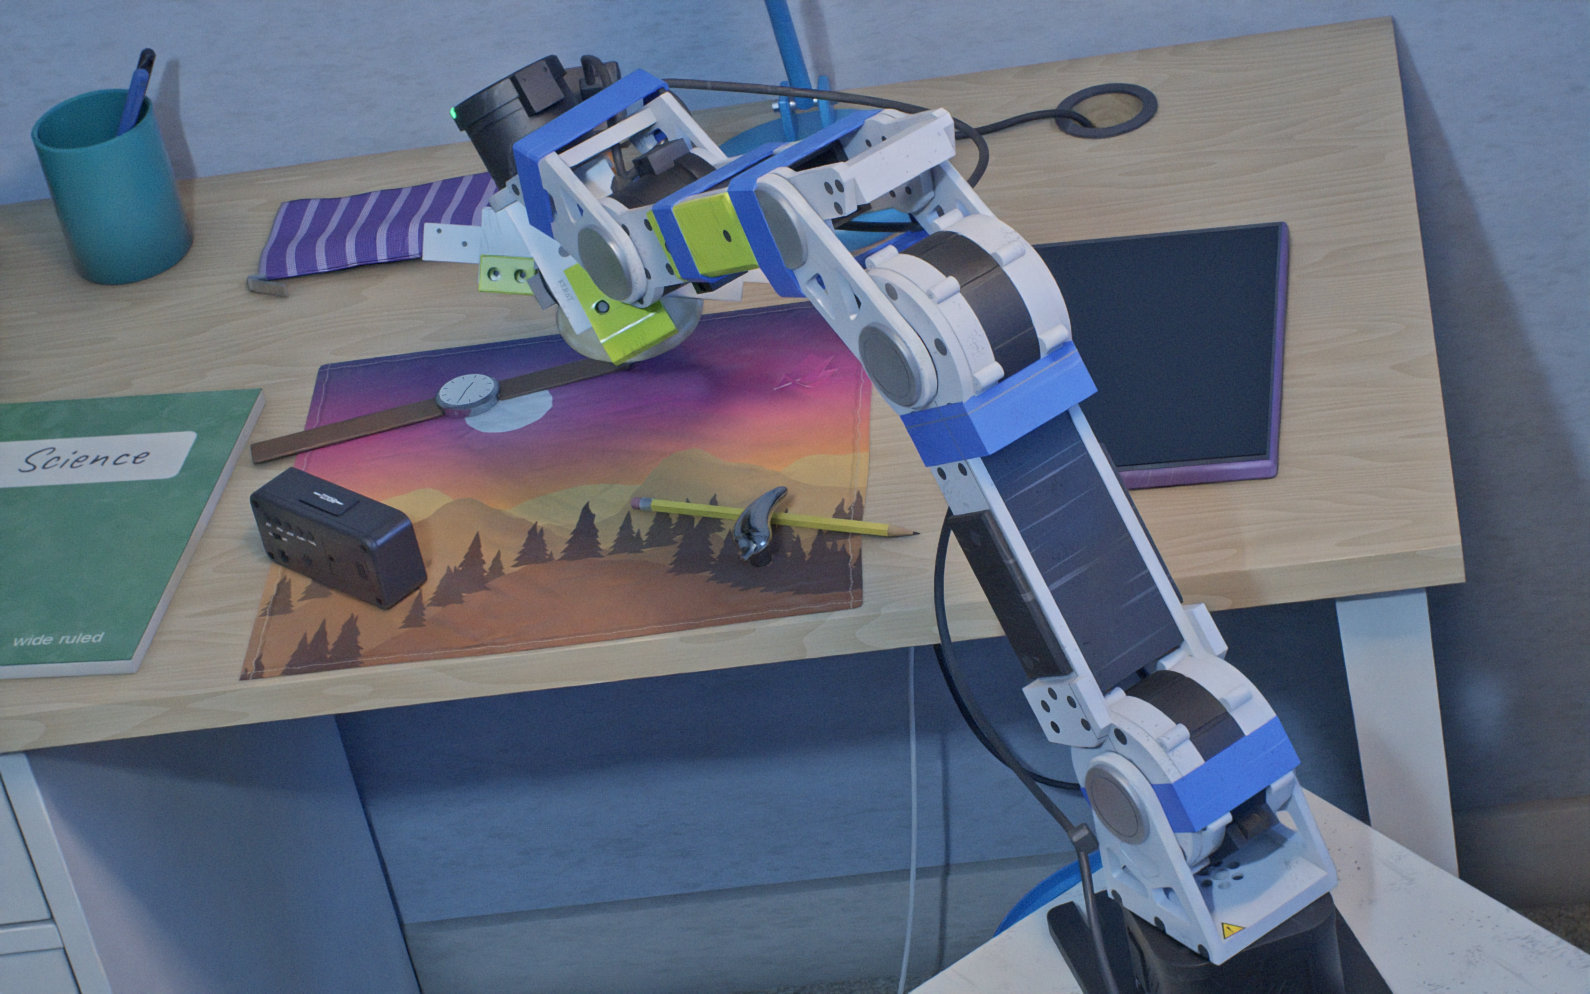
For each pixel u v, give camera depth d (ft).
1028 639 6.474
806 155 6.621
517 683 7.673
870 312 6.359
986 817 10.297
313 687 7.702
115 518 8.190
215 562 8.064
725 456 8.036
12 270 9.138
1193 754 6.388
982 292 6.307
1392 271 8.143
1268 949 6.522
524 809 10.358
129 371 8.701
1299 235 8.309
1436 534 7.429
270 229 9.078
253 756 9.393
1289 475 7.655
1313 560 7.433
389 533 7.749
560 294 7.210
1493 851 10.217
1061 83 8.970
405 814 10.386
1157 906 6.543
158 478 8.280
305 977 9.584
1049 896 9.191
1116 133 8.746
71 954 8.184
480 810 10.367
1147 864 6.509
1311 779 10.180
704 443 8.086
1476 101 9.116
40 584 8.049
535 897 10.515
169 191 8.967
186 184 9.311
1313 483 7.621
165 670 7.801
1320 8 9.009
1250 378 7.856
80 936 8.156
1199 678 6.469
